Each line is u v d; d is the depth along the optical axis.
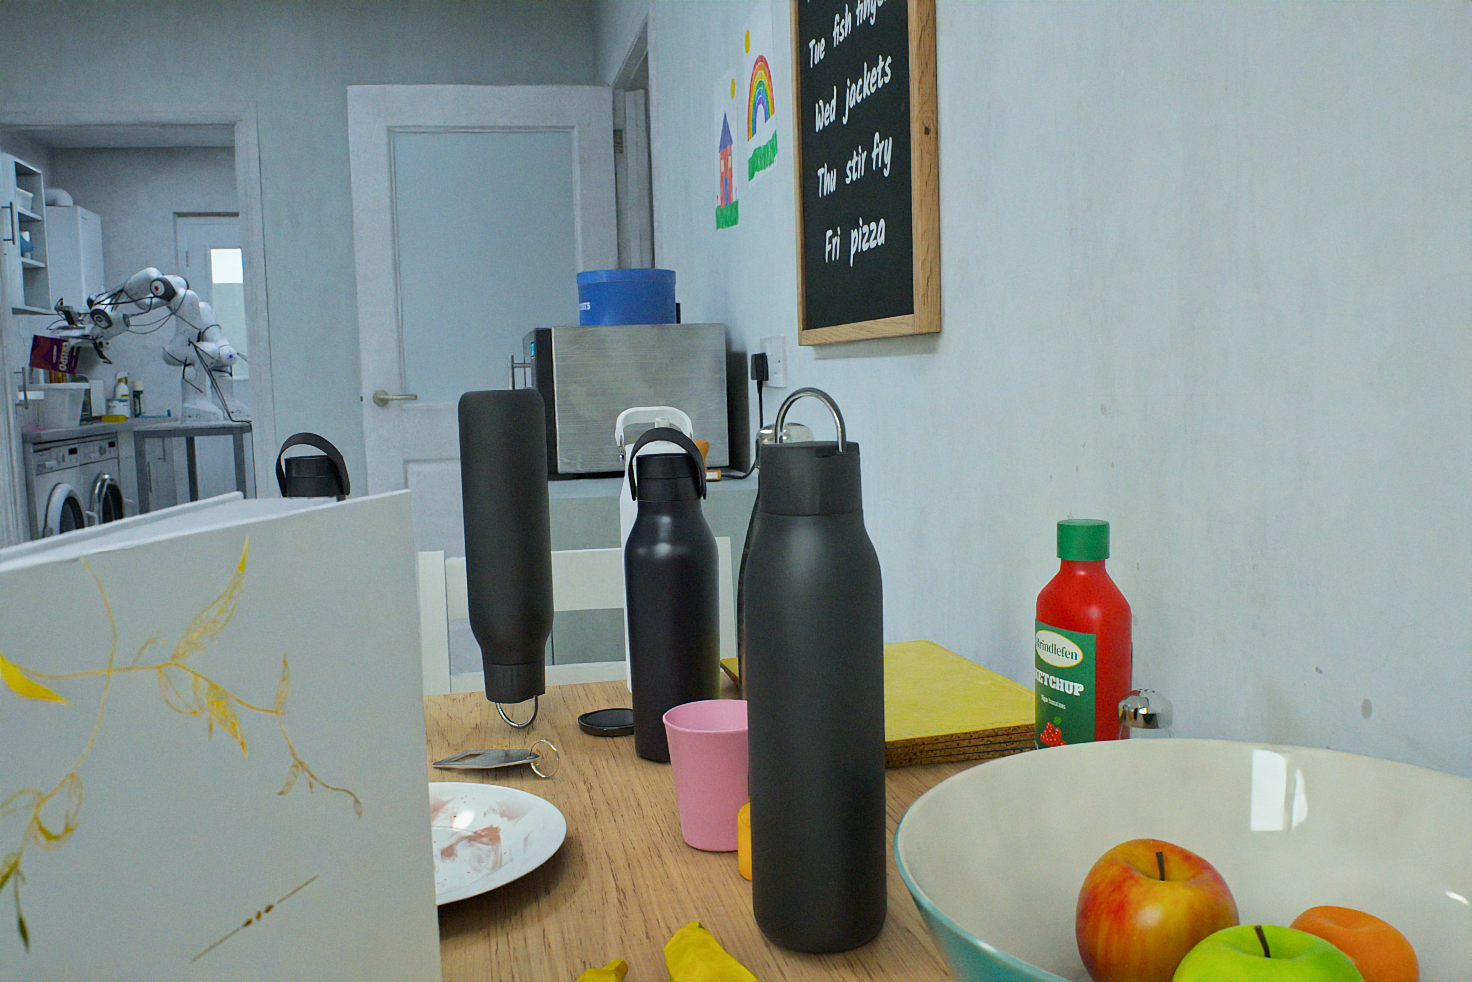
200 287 7.078
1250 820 0.607
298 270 4.288
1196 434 0.849
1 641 0.253
